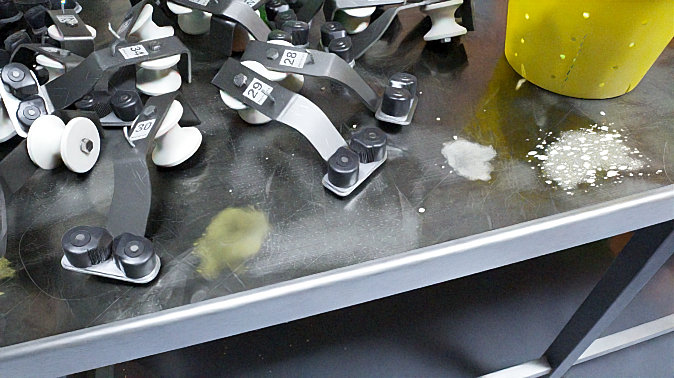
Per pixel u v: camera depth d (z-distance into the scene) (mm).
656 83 649
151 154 571
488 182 528
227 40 680
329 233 486
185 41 746
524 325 1296
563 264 1427
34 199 525
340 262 462
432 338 1278
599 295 804
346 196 519
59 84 578
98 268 436
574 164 545
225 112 622
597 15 525
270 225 494
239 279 451
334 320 1319
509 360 1231
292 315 427
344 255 467
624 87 614
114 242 435
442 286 1385
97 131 559
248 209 509
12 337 413
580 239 474
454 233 482
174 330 392
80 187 536
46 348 367
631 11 509
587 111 609
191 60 708
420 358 1241
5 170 488
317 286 404
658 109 610
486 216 496
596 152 558
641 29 528
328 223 494
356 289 423
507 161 550
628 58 565
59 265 465
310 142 531
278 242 479
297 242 479
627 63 572
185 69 659
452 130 588
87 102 580
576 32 553
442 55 702
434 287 1384
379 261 418
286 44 610
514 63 666
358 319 1320
